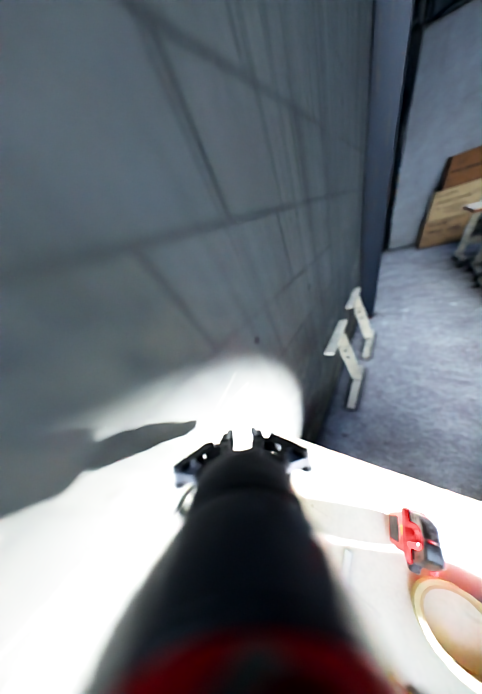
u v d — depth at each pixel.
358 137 0.942
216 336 0.309
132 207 0.186
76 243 0.157
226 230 0.294
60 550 0.177
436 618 0.250
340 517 0.359
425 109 2.540
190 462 0.175
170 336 0.240
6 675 0.159
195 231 0.249
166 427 0.254
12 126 0.124
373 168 1.199
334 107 0.607
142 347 0.213
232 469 0.115
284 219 0.441
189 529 0.075
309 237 0.587
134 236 0.191
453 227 3.059
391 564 0.297
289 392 0.635
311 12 0.410
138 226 0.193
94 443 0.188
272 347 0.483
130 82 0.171
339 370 1.549
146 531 0.252
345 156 0.795
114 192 0.173
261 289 0.401
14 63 0.121
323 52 0.486
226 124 0.266
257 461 0.126
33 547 0.161
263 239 0.381
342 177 0.802
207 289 0.279
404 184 3.154
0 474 0.141
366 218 1.412
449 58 2.222
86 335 0.171
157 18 0.181
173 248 0.227
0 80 0.118
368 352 1.575
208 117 0.241
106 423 0.194
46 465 0.161
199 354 0.284
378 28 0.855
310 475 0.431
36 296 0.143
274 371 0.513
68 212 0.151
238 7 0.255
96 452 0.190
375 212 1.365
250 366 0.408
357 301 1.478
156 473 0.252
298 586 0.051
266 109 0.332
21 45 0.123
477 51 2.133
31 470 0.154
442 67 2.278
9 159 0.125
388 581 0.285
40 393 0.152
